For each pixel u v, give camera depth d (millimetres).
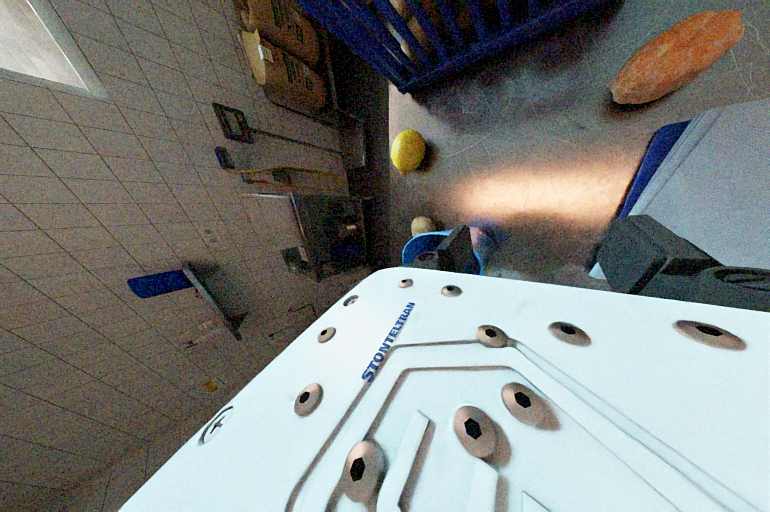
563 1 178
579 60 206
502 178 299
